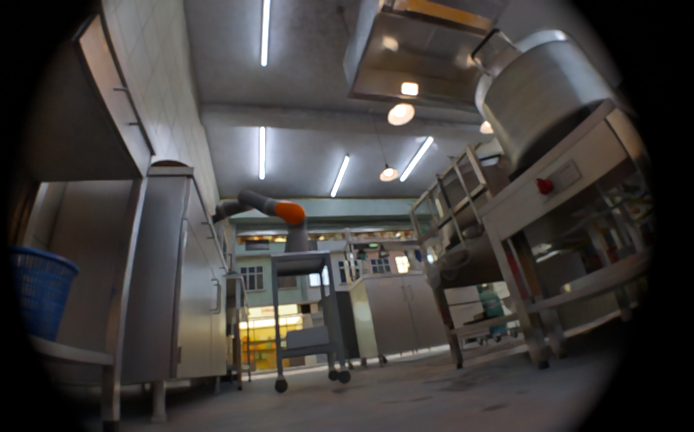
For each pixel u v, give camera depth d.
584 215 1.043
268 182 5.377
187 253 0.996
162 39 2.009
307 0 2.683
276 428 0.573
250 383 2.902
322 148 4.737
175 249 0.942
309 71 3.438
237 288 2.232
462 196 1.250
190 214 1.058
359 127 4.200
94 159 0.742
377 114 4.229
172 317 0.842
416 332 2.633
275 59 3.228
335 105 3.973
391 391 0.900
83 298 0.799
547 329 0.787
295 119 3.895
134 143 0.776
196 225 1.160
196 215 1.164
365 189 6.082
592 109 0.591
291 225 2.050
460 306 2.857
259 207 2.106
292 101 3.809
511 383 0.605
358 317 2.955
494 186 1.178
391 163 5.378
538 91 0.720
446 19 1.847
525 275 0.853
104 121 0.639
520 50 0.768
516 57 0.777
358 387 1.186
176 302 0.870
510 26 1.240
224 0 2.552
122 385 1.304
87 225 0.906
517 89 0.775
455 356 1.212
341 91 3.773
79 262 0.844
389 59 2.468
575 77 0.661
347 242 3.250
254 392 1.635
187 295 0.969
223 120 3.723
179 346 0.816
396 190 6.300
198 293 1.152
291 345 1.565
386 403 0.697
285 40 3.038
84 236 0.886
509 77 0.799
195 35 2.809
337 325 1.602
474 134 4.673
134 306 0.828
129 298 0.835
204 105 3.594
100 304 0.805
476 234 0.958
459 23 1.915
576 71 0.665
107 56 0.582
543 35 0.742
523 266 0.868
